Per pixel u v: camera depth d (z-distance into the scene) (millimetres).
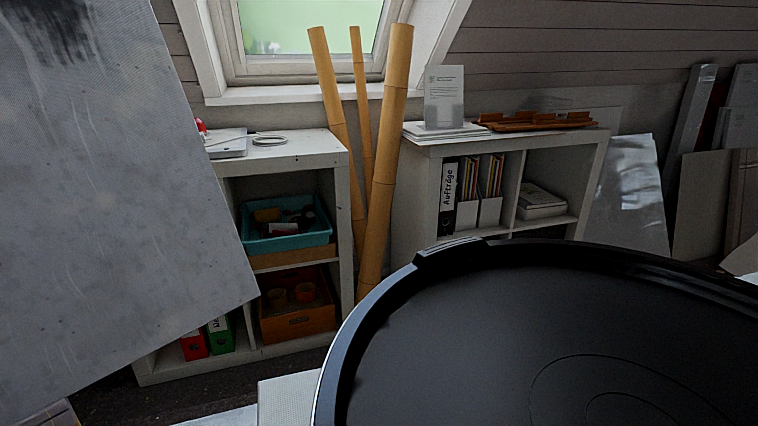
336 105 1382
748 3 1496
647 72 1815
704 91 1864
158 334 574
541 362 173
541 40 1432
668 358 175
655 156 1923
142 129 584
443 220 1430
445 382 163
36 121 498
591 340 186
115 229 548
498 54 1452
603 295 217
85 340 513
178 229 607
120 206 555
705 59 1820
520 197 1643
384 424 142
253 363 1392
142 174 579
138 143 579
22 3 500
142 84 590
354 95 1456
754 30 1690
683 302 207
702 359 174
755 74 1934
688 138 1947
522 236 1576
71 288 507
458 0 1157
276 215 1431
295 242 1234
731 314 196
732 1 1464
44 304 487
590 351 179
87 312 517
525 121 1475
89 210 529
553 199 1606
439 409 150
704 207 1995
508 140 1330
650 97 1965
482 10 1230
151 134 593
